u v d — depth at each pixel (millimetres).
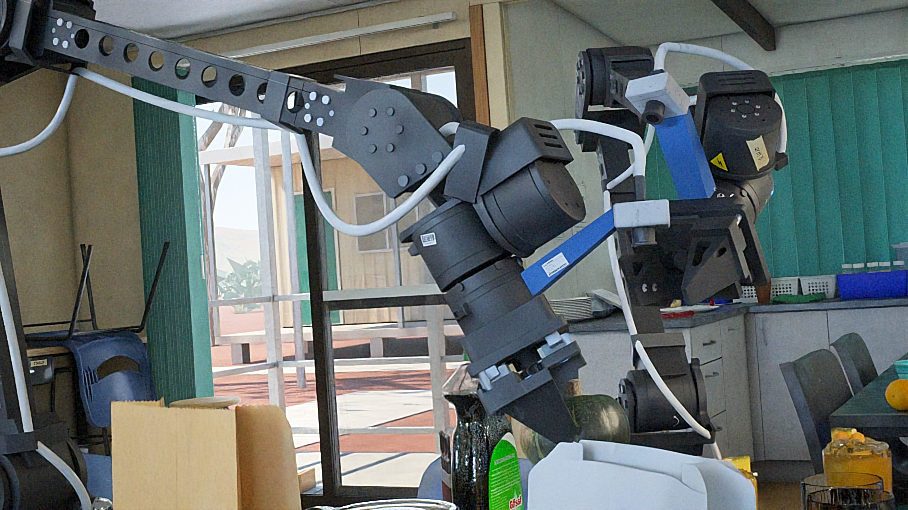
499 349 754
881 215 6006
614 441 766
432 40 5266
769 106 936
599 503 612
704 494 520
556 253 793
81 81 6189
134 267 6041
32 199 5991
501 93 5120
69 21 961
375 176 813
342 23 5473
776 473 5637
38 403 5930
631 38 6430
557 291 5476
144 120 5787
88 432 6193
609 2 5732
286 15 5558
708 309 5256
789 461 5609
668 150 937
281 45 5460
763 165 938
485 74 5140
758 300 5816
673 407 1272
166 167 5722
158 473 812
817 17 6133
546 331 753
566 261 791
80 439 6114
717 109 934
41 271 6011
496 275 787
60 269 6127
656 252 953
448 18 5084
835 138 6083
